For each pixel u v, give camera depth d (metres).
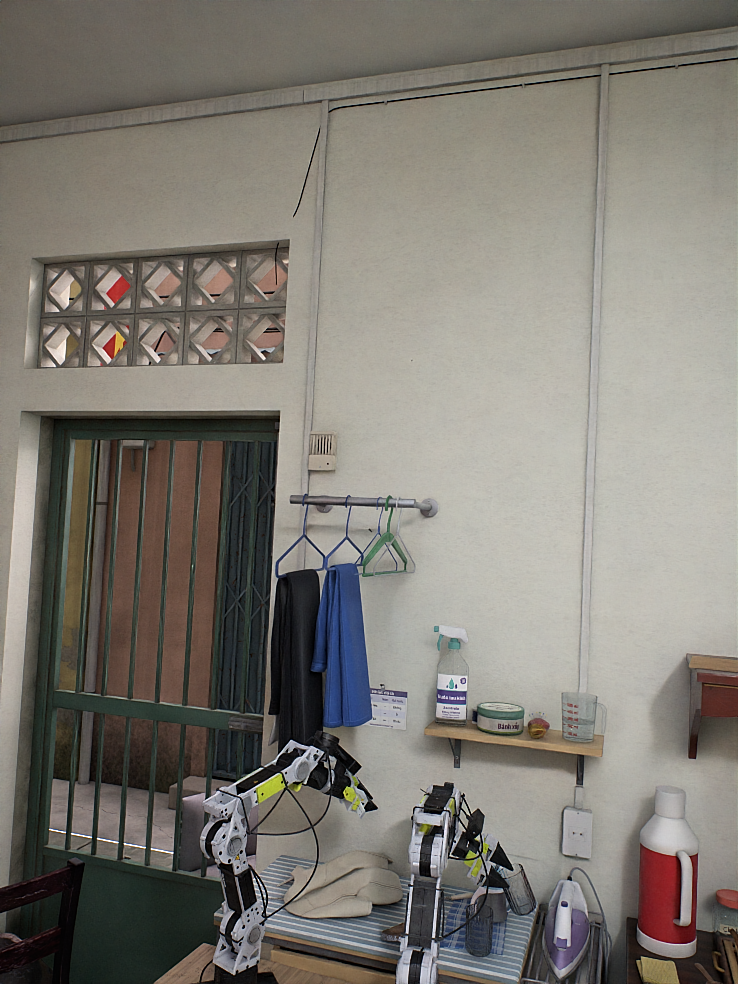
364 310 2.554
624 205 2.327
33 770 3.038
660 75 2.319
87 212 2.903
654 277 2.290
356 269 2.570
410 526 2.464
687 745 2.189
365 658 2.269
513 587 2.358
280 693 2.297
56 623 3.056
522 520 2.362
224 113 2.742
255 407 2.650
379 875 2.182
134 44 2.488
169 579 5.637
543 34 2.341
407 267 2.518
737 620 2.170
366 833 2.448
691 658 2.082
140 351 2.896
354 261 2.574
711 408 2.223
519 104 2.441
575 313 2.351
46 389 2.911
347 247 2.585
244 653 2.819
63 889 2.369
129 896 2.906
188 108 2.778
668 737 2.205
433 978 1.669
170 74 2.642
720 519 2.198
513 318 2.406
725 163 2.250
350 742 2.481
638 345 2.292
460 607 2.402
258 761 5.478
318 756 1.991
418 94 2.542
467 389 2.436
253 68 2.585
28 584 3.006
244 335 2.755
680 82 2.301
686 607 2.211
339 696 2.203
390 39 2.400
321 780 2.004
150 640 5.654
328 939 2.001
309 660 2.309
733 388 2.209
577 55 2.377
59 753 5.741
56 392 2.897
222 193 2.737
